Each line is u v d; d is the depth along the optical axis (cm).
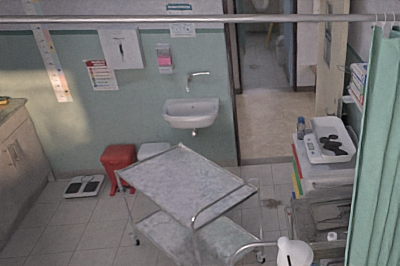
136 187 255.7
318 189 246.4
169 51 334.1
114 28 309.3
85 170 382.6
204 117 332.4
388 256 187.0
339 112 298.4
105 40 309.5
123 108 355.4
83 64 328.3
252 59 713.5
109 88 343.0
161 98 356.9
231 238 289.2
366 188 164.7
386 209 170.7
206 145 392.0
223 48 342.3
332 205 235.9
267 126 492.5
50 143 360.9
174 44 332.9
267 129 485.7
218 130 385.3
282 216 347.2
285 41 626.7
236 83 564.9
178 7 317.4
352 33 294.4
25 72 323.6
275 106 544.1
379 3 232.2
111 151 357.4
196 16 119.3
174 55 337.9
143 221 301.6
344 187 258.5
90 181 372.3
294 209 224.4
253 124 495.8
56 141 361.0
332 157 244.7
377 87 142.1
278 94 580.6
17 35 307.6
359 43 277.9
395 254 188.6
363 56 270.8
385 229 179.5
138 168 276.4
